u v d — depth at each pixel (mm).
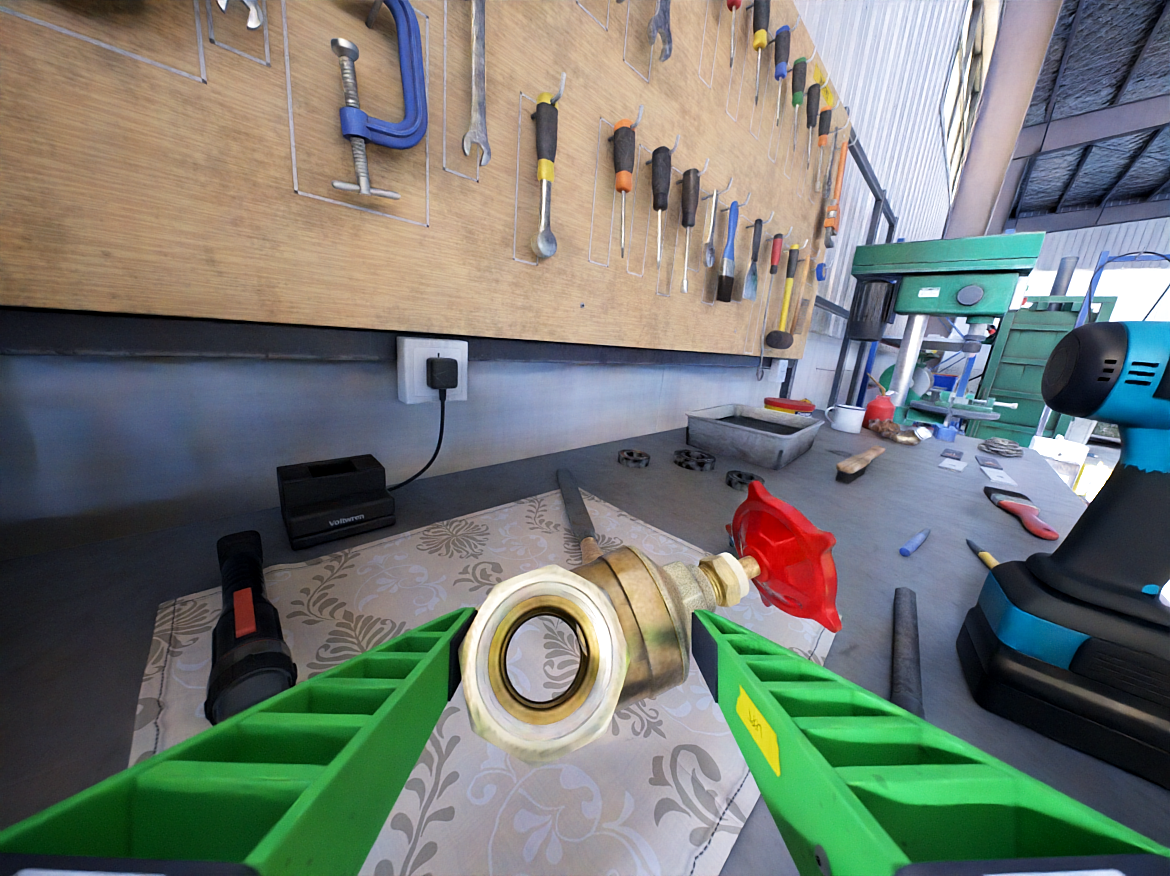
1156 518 209
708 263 807
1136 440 214
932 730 72
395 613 287
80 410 402
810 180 1188
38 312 290
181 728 194
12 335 284
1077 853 54
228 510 510
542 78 500
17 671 214
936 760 71
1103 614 217
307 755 72
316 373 546
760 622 313
